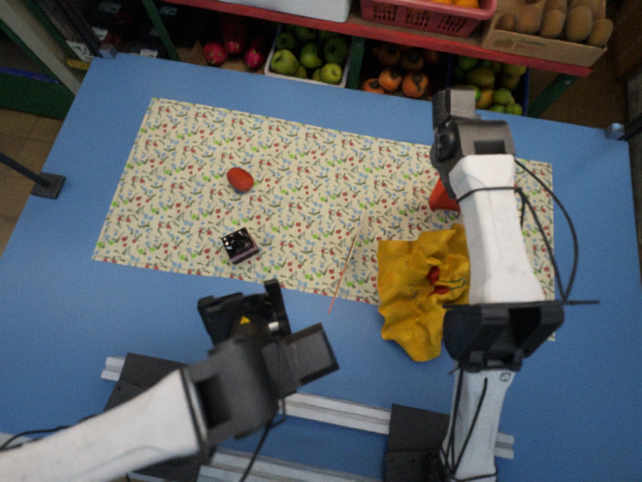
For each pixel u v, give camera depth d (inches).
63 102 59.23
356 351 28.90
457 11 30.94
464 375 17.34
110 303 29.80
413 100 36.32
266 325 17.48
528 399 27.99
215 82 36.67
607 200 33.24
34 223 31.83
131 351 28.68
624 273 31.15
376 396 27.91
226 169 33.65
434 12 32.11
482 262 15.78
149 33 47.18
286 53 41.32
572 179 33.85
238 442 26.82
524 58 33.74
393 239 31.78
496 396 17.47
